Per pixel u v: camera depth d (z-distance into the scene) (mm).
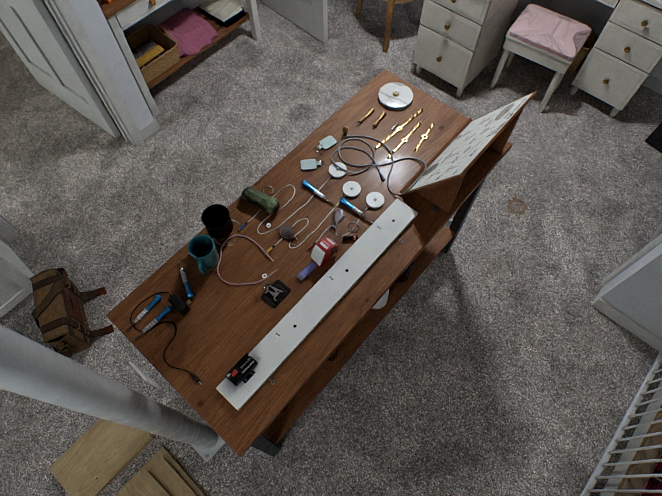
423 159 1705
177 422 1521
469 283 2395
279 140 2851
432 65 2901
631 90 2657
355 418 2101
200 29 2994
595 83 2777
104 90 2457
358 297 1461
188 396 1329
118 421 1172
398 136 1757
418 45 2869
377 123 1774
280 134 2872
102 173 2758
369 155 1710
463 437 2055
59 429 2096
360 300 1456
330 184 1660
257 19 3138
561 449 2024
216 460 2028
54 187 2717
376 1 3451
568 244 2490
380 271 1501
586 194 2635
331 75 3100
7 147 2864
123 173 2755
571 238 2506
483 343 2250
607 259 2445
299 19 3259
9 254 2323
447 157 1595
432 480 1978
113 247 2526
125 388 1160
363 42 3245
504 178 2694
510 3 2613
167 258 2490
